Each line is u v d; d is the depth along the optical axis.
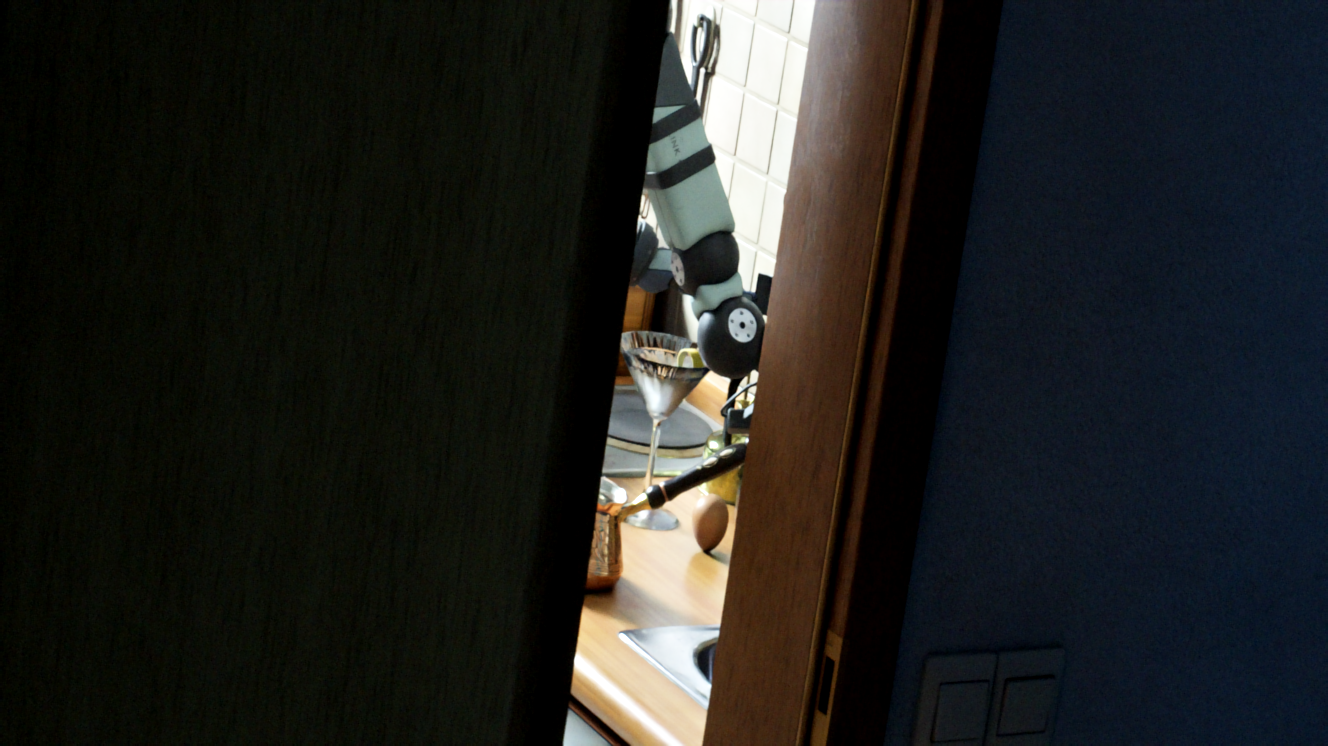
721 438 3.796
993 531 2.714
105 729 1.697
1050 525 2.750
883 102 2.579
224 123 1.597
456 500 1.402
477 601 1.386
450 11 1.415
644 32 1.341
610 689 3.200
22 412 1.797
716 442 3.794
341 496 1.489
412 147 1.441
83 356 1.731
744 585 2.723
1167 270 2.760
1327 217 2.855
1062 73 2.643
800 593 2.657
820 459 2.638
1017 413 2.699
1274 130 2.794
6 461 1.815
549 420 1.342
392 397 1.451
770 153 4.032
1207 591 2.876
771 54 4.034
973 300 2.644
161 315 1.652
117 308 1.696
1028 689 2.759
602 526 3.416
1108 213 2.706
